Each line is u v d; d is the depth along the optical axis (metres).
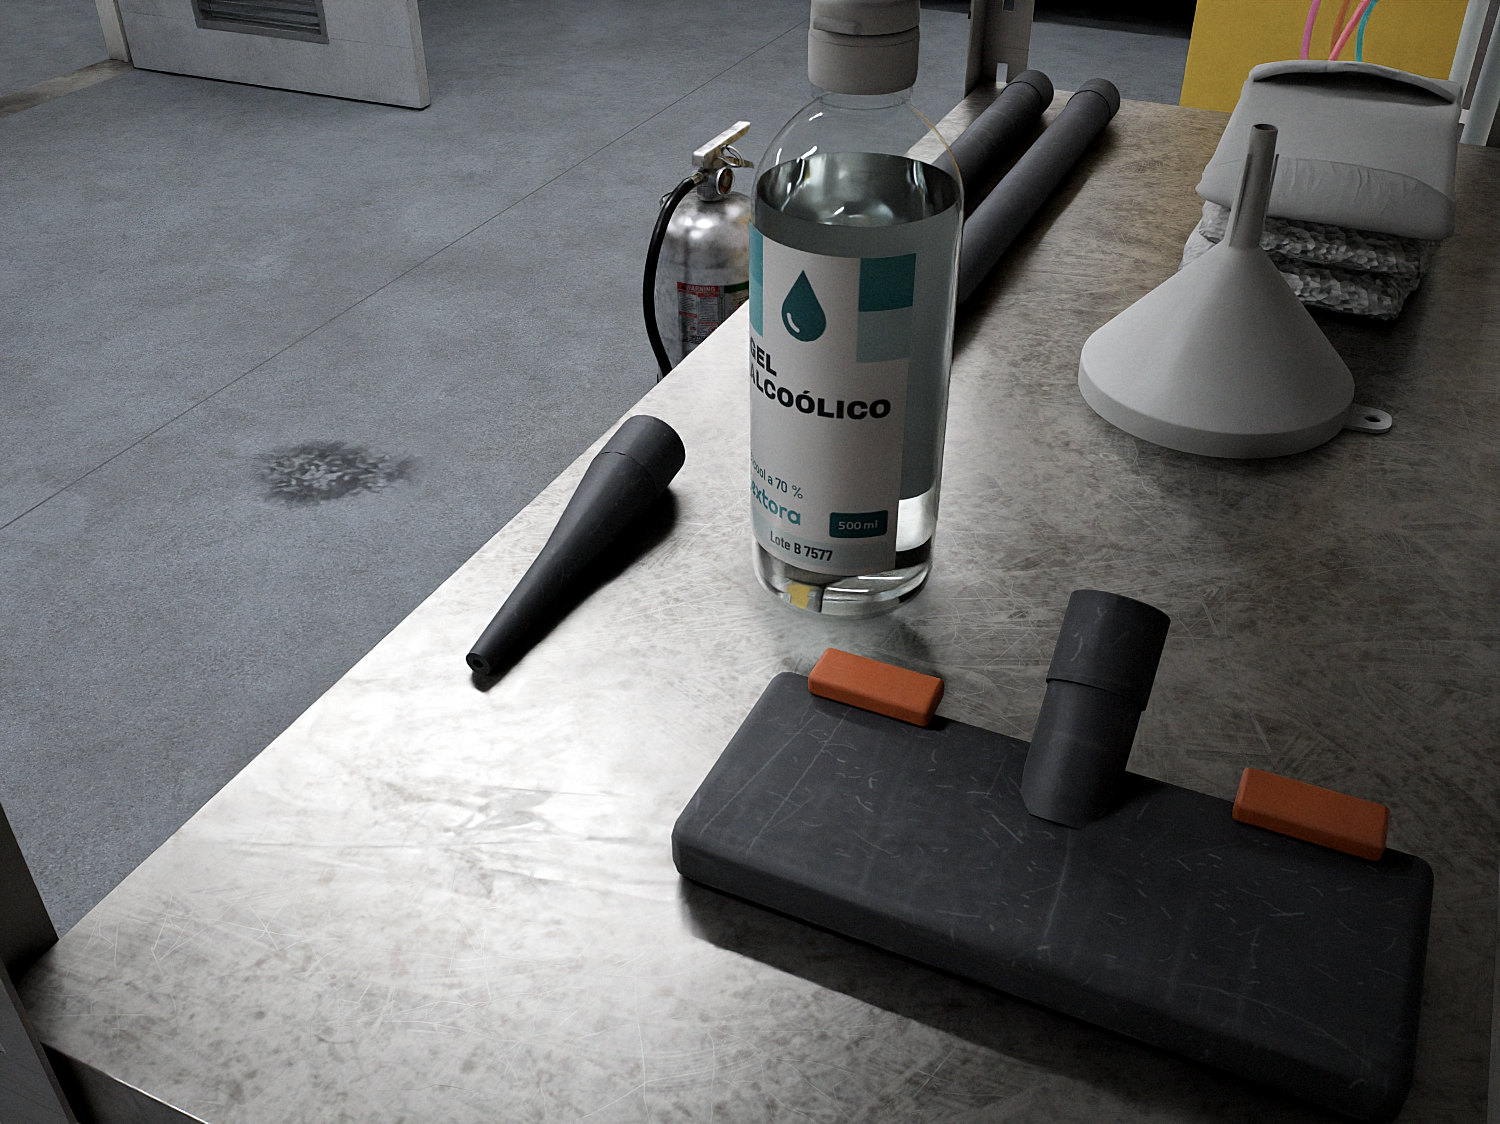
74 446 2.332
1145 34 4.255
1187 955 0.367
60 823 1.643
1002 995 0.384
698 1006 0.382
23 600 1.991
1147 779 0.418
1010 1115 0.355
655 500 0.567
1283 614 0.520
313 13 3.680
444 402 2.446
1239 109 0.829
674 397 0.654
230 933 0.402
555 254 2.954
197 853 0.427
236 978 0.390
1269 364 0.605
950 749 0.429
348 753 0.462
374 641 1.914
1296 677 0.491
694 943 0.399
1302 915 0.377
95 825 1.641
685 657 0.501
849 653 0.453
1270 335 0.607
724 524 0.569
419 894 0.414
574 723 0.473
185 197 3.220
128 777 1.704
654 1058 0.368
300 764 0.458
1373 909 0.378
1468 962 0.392
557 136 3.542
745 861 0.398
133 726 1.778
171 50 3.915
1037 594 0.530
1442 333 0.703
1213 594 0.530
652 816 0.439
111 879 1.574
